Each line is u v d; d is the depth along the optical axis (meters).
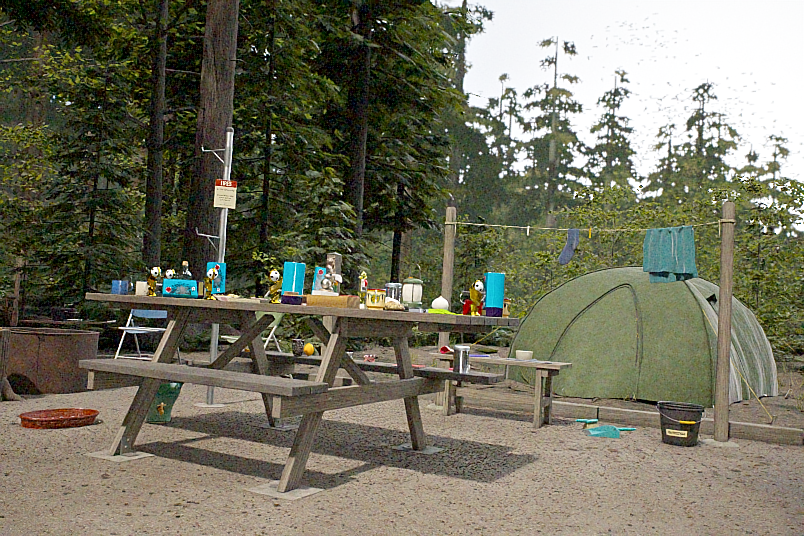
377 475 3.276
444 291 5.797
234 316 4.091
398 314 2.978
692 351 6.702
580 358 7.080
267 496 2.803
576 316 7.606
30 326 9.272
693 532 2.663
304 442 2.972
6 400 4.775
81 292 9.053
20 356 5.147
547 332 7.694
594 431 4.977
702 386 6.565
